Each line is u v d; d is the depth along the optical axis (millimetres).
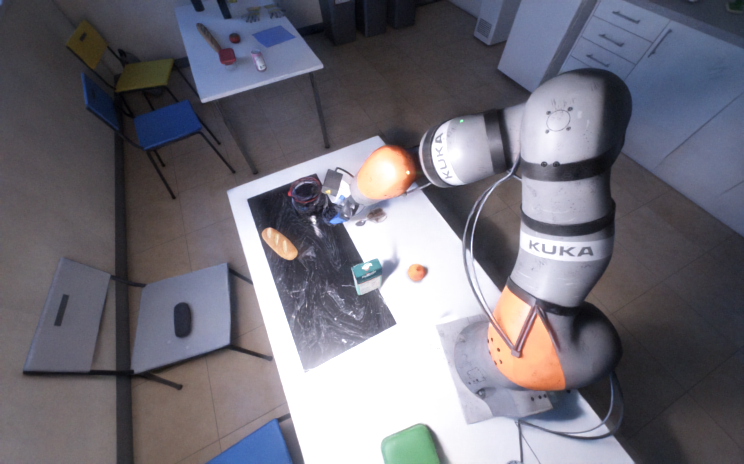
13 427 971
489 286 998
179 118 1993
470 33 3468
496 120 487
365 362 879
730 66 1604
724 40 1562
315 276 1036
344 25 3254
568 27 2219
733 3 1672
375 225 1148
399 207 1193
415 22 3666
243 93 2927
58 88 2003
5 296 1119
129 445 1355
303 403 825
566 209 406
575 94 345
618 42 2014
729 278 1731
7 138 1433
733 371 1467
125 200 2203
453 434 776
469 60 3140
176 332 1170
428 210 1181
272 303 988
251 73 1785
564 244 434
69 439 1121
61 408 1141
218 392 1484
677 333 1573
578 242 425
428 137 549
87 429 1203
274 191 1259
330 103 2793
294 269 1054
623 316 1630
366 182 693
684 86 1803
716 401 1400
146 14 2768
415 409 810
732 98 1644
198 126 1939
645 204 2041
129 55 2633
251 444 993
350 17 3216
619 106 348
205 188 2245
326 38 3506
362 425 793
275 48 1946
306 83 2991
